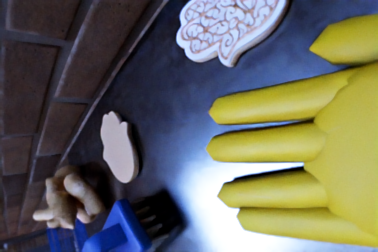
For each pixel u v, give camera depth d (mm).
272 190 119
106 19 196
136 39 243
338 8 104
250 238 145
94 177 334
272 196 119
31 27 165
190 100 184
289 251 125
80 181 302
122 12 196
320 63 113
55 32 182
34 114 276
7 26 154
